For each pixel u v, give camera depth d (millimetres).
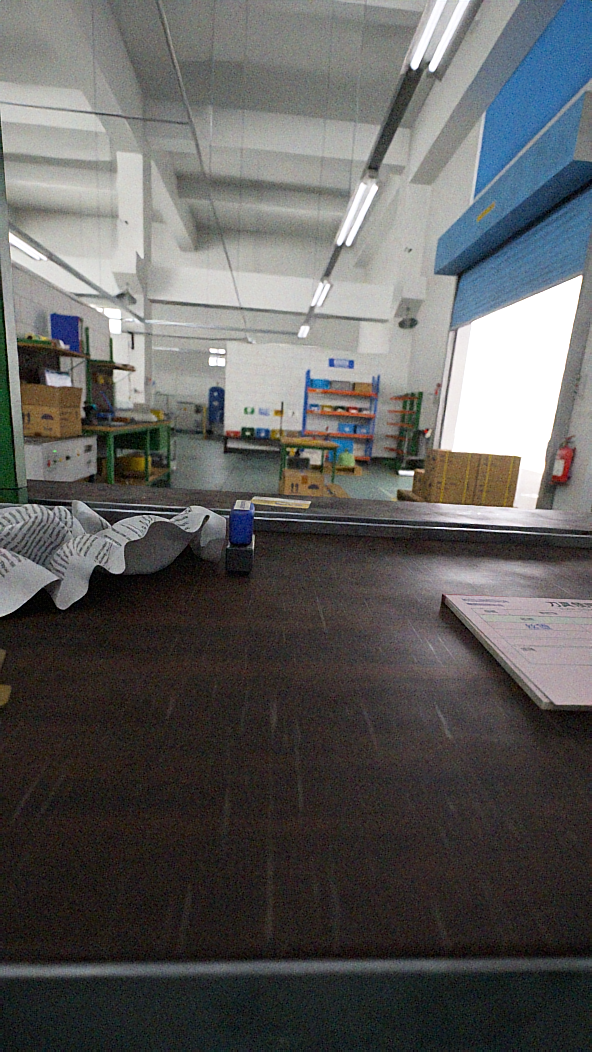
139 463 5704
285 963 112
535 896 131
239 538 359
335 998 113
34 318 3933
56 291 4302
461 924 123
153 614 288
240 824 147
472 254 6666
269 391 10492
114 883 127
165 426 5769
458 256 6787
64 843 137
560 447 4699
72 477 3260
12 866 129
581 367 4658
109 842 138
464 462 5073
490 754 187
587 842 150
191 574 360
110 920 118
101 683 215
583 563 467
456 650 270
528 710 217
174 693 211
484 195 5929
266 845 141
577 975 116
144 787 159
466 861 140
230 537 360
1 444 467
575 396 4651
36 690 206
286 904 124
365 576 383
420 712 210
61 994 108
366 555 441
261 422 10652
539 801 165
